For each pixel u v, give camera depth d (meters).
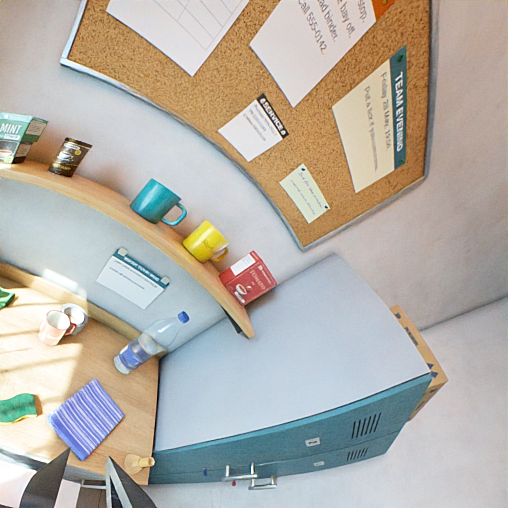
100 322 0.785
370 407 0.150
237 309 0.396
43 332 0.596
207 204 0.276
